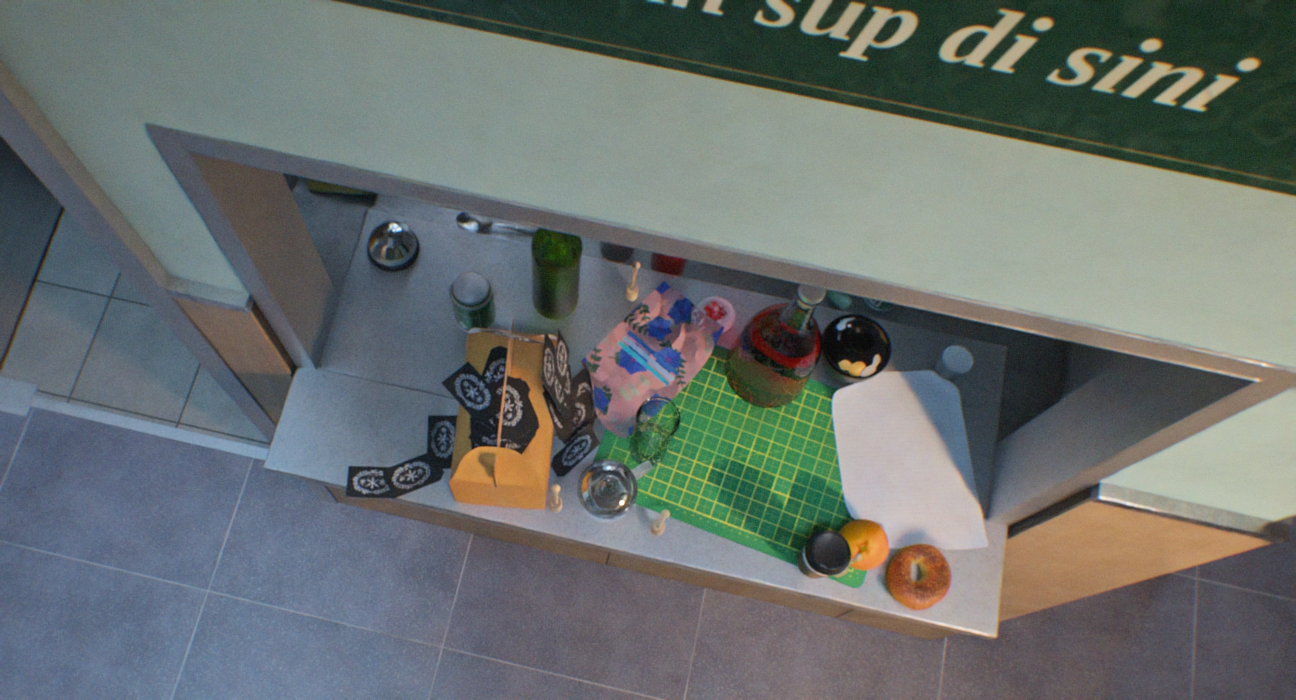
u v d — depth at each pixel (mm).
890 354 1514
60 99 968
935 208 811
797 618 2416
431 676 2363
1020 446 1452
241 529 2462
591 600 2422
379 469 1525
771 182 829
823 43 633
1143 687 2380
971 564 1495
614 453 1536
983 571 1492
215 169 1069
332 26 769
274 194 1244
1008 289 900
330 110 879
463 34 742
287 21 775
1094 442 1232
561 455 1501
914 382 1580
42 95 969
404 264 1615
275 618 2398
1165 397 1094
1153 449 1139
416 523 2473
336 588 2422
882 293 950
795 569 1489
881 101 671
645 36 664
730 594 2431
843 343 1502
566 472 1525
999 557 1499
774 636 2403
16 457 2508
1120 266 828
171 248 1254
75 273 2662
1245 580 2460
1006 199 779
